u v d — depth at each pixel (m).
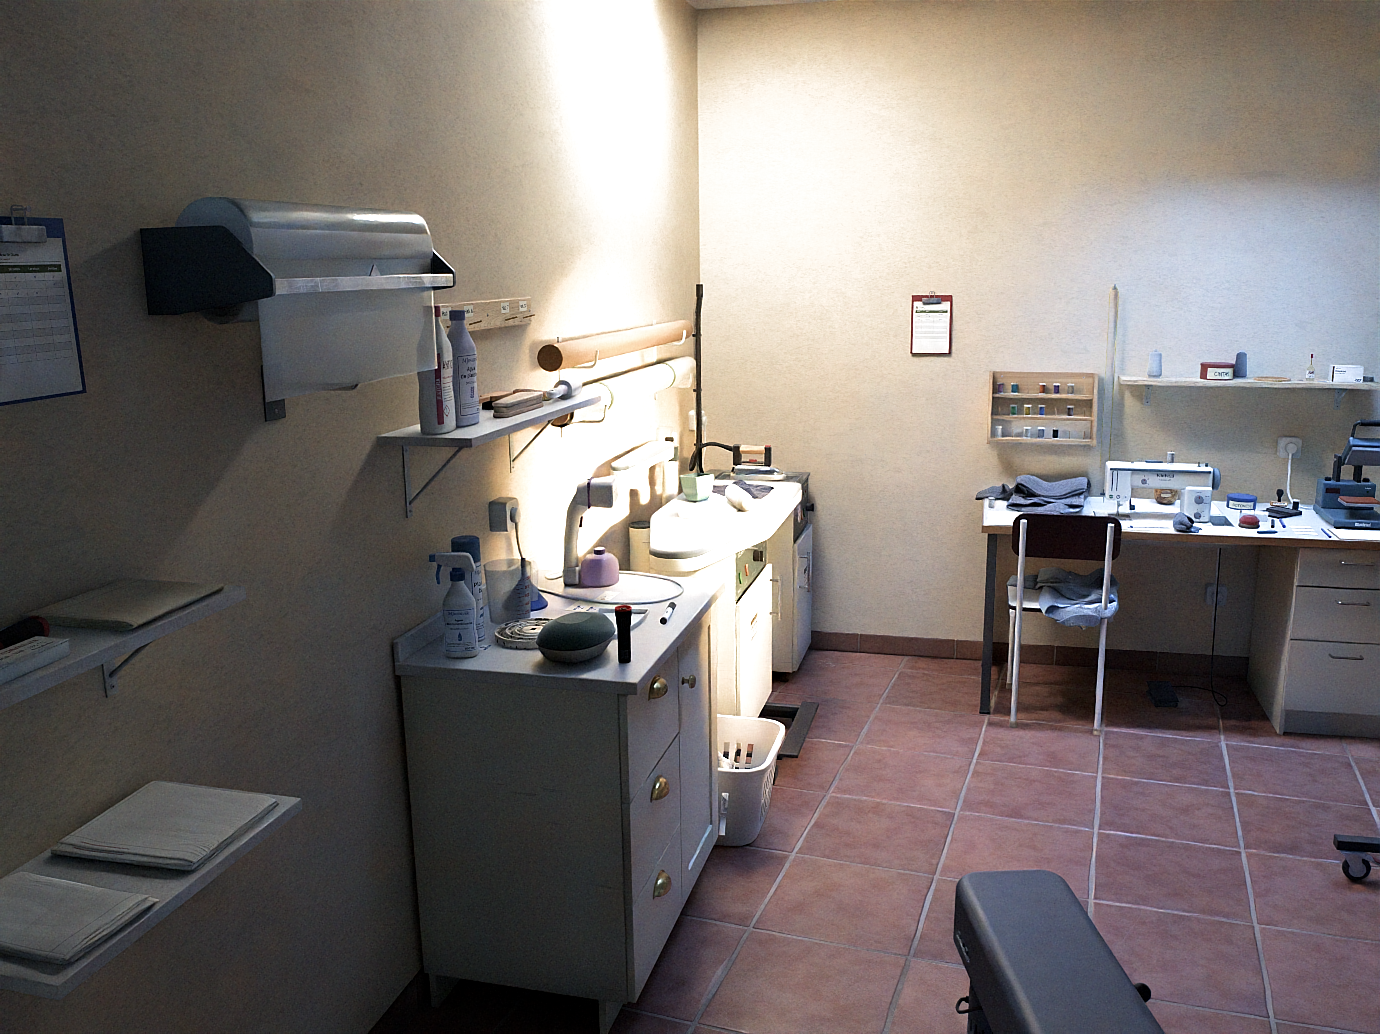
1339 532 4.081
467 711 2.517
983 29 4.528
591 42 3.583
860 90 4.691
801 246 4.882
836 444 5.023
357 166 2.308
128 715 1.741
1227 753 4.060
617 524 4.045
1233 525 4.235
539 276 3.262
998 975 1.699
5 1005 1.520
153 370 1.765
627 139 3.972
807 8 4.673
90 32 1.600
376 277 1.975
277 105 2.038
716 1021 2.655
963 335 4.796
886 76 4.655
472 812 2.569
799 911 3.111
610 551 3.982
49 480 1.572
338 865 2.346
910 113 4.662
